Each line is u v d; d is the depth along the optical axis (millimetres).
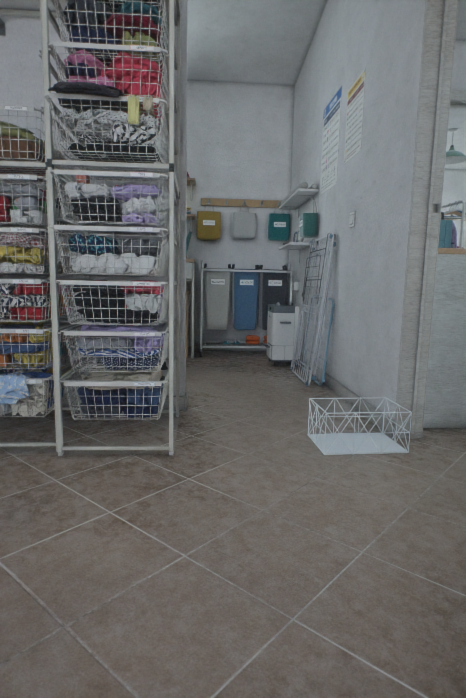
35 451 1792
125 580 1028
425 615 937
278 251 4515
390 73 2119
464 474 1653
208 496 1442
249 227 4359
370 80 2370
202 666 801
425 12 1793
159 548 1154
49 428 2074
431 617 931
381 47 2229
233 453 1813
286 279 4179
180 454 1791
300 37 3612
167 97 1813
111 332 1680
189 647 842
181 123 2219
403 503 1421
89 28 1578
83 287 1648
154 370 1897
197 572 1061
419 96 1835
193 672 788
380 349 2204
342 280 2801
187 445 1892
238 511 1350
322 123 3298
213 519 1302
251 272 4138
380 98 2235
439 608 958
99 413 1759
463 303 2116
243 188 4406
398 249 2015
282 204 4012
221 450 1843
